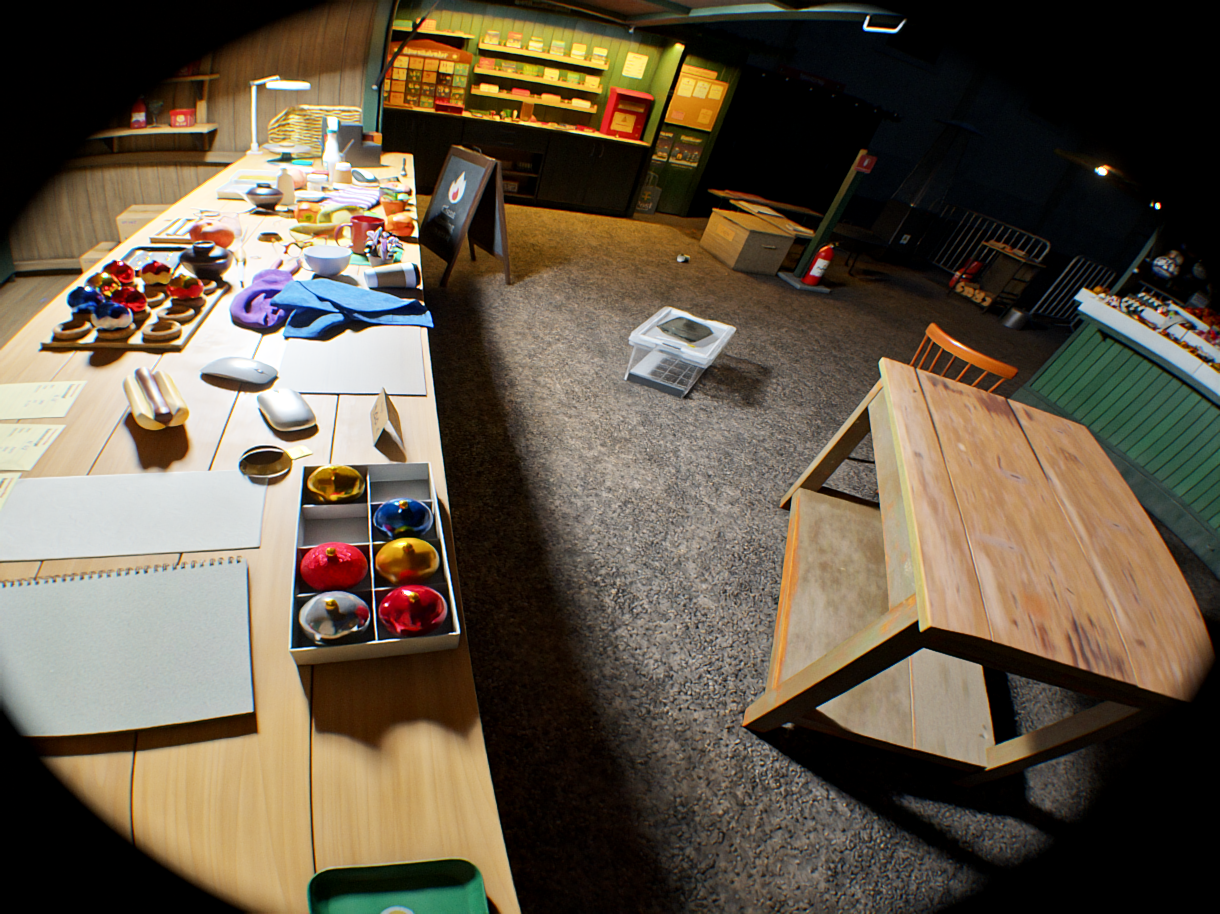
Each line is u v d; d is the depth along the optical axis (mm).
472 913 338
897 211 6623
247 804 370
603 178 5554
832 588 1657
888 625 981
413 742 440
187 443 668
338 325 983
